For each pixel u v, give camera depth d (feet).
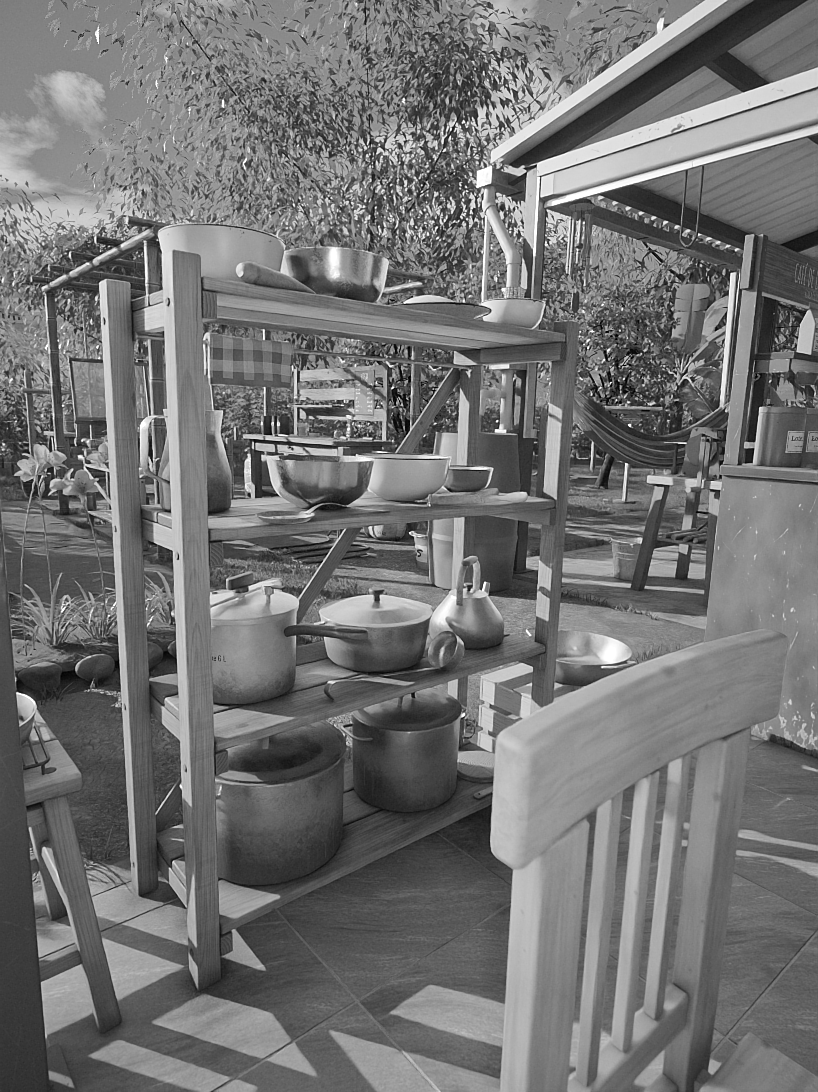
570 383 5.343
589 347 35.602
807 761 7.033
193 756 3.770
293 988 4.081
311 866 4.536
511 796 1.258
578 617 12.043
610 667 6.297
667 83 11.857
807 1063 3.683
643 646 10.556
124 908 4.703
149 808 4.759
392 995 4.050
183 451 3.466
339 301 3.915
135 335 4.181
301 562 15.552
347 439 20.186
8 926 2.969
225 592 4.690
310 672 4.940
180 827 5.034
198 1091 3.446
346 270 4.180
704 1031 2.075
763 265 7.096
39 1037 3.133
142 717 4.623
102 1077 3.506
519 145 14.050
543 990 1.443
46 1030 3.764
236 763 4.481
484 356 5.804
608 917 1.637
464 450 6.209
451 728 5.328
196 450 3.508
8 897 2.950
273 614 4.322
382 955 4.350
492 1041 3.767
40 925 4.528
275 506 4.627
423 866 5.226
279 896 4.336
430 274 25.585
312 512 4.382
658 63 11.905
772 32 11.464
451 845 5.493
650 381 32.991
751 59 12.166
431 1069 3.595
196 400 3.467
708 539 12.956
